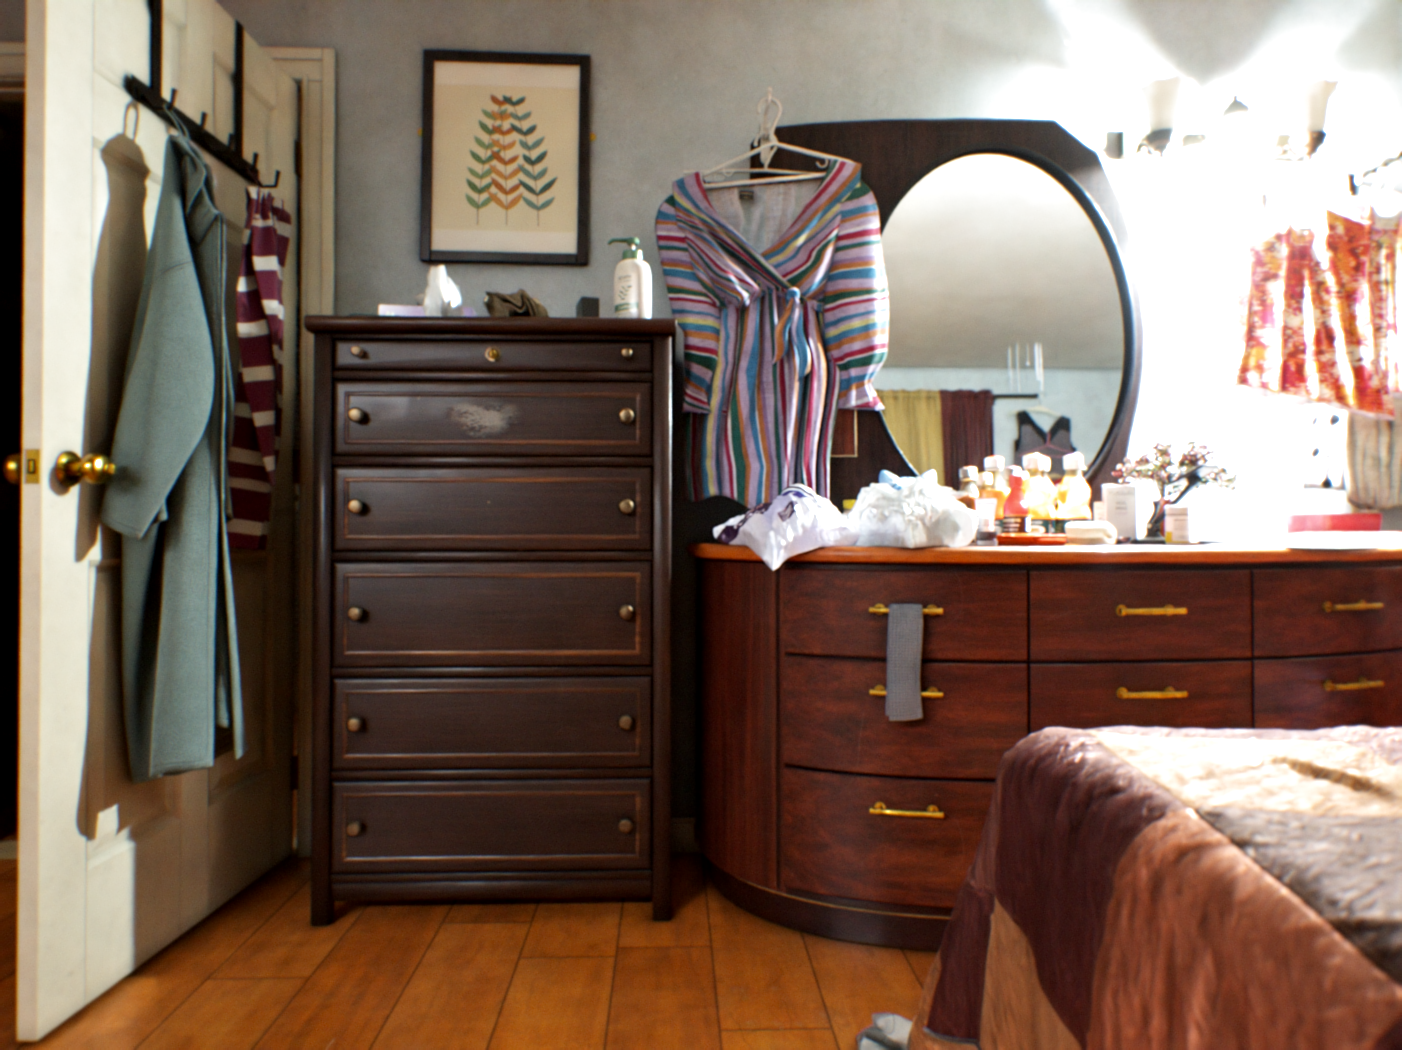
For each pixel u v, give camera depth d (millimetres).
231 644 1739
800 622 1879
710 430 2193
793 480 2179
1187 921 752
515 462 1985
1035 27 2471
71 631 1572
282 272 2127
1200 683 1809
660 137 2432
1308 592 1867
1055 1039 954
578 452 1988
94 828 1640
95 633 1643
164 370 1646
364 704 1964
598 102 2427
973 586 1789
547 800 1975
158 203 1711
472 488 1978
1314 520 2288
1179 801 881
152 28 1797
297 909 2040
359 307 2399
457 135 2402
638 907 2051
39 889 1500
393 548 1972
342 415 1970
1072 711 1783
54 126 1534
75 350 1582
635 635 1986
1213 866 757
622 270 2040
